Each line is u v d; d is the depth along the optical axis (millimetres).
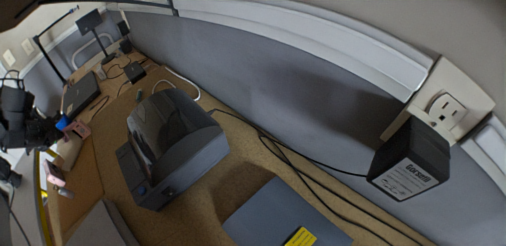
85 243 149
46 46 497
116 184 265
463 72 61
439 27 63
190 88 430
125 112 387
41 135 161
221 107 385
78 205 219
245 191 270
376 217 222
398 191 123
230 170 293
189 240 217
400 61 94
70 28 605
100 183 260
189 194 265
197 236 222
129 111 388
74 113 428
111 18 854
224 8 177
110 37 919
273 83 237
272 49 196
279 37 168
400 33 90
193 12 229
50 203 200
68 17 553
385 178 128
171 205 251
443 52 70
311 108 218
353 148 208
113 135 340
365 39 105
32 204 174
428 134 99
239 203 258
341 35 116
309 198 259
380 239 199
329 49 139
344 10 111
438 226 146
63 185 234
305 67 182
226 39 238
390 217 219
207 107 386
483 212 69
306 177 282
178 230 225
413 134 100
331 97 184
